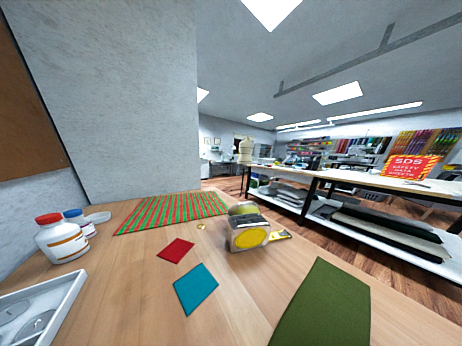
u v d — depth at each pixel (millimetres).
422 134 2683
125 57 344
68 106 316
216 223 316
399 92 1946
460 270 746
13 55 234
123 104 373
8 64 221
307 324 132
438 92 1900
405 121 2860
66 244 185
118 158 409
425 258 809
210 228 294
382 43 1019
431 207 1597
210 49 1285
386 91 1933
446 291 773
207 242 248
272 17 955
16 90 226
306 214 1384
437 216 1835
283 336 122
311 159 1545
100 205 388
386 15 916
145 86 388
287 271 193
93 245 228
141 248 226
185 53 419
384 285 178
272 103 2563
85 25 291
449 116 2440
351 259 987
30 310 133
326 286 172
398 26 988
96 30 302
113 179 420
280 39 1141
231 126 4115
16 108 220
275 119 3700
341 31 1046
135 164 443
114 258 203
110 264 192
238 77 1737
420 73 1506
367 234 1025
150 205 396
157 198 456
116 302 145
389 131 3061
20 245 200
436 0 819
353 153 2489
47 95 293
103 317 132
